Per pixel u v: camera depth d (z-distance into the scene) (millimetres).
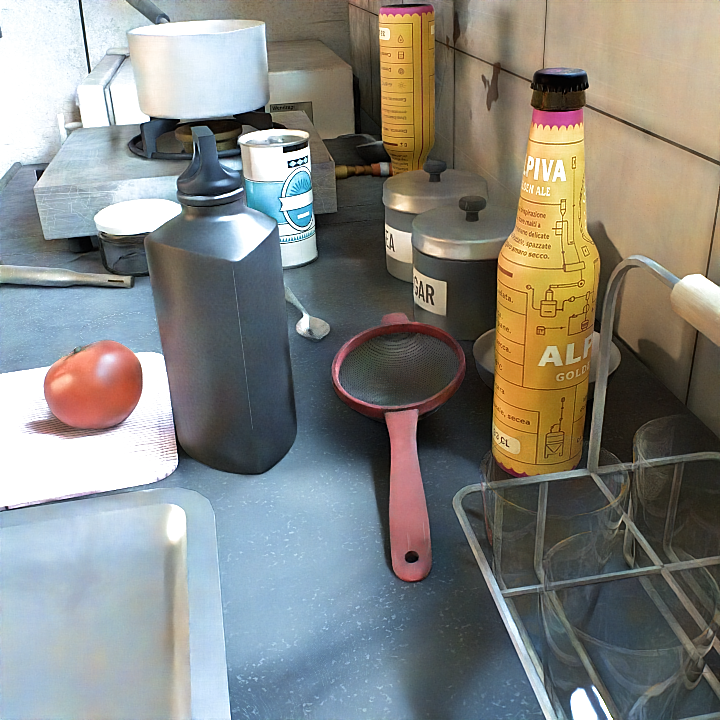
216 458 506
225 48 878
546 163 410
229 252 443
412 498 450
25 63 1711
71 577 429
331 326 691
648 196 583
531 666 292
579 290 429
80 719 349
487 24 882
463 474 496
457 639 381
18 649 386
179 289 459
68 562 439
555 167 410
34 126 1770
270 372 486
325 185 883
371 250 851
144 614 403
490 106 901
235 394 478
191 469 514
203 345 469
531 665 292
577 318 437
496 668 365
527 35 773
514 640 304
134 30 946
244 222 459
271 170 769
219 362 470
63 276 787
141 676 368
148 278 809
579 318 438
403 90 802
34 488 498
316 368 626
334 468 508
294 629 391
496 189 919
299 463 514
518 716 342
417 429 543
